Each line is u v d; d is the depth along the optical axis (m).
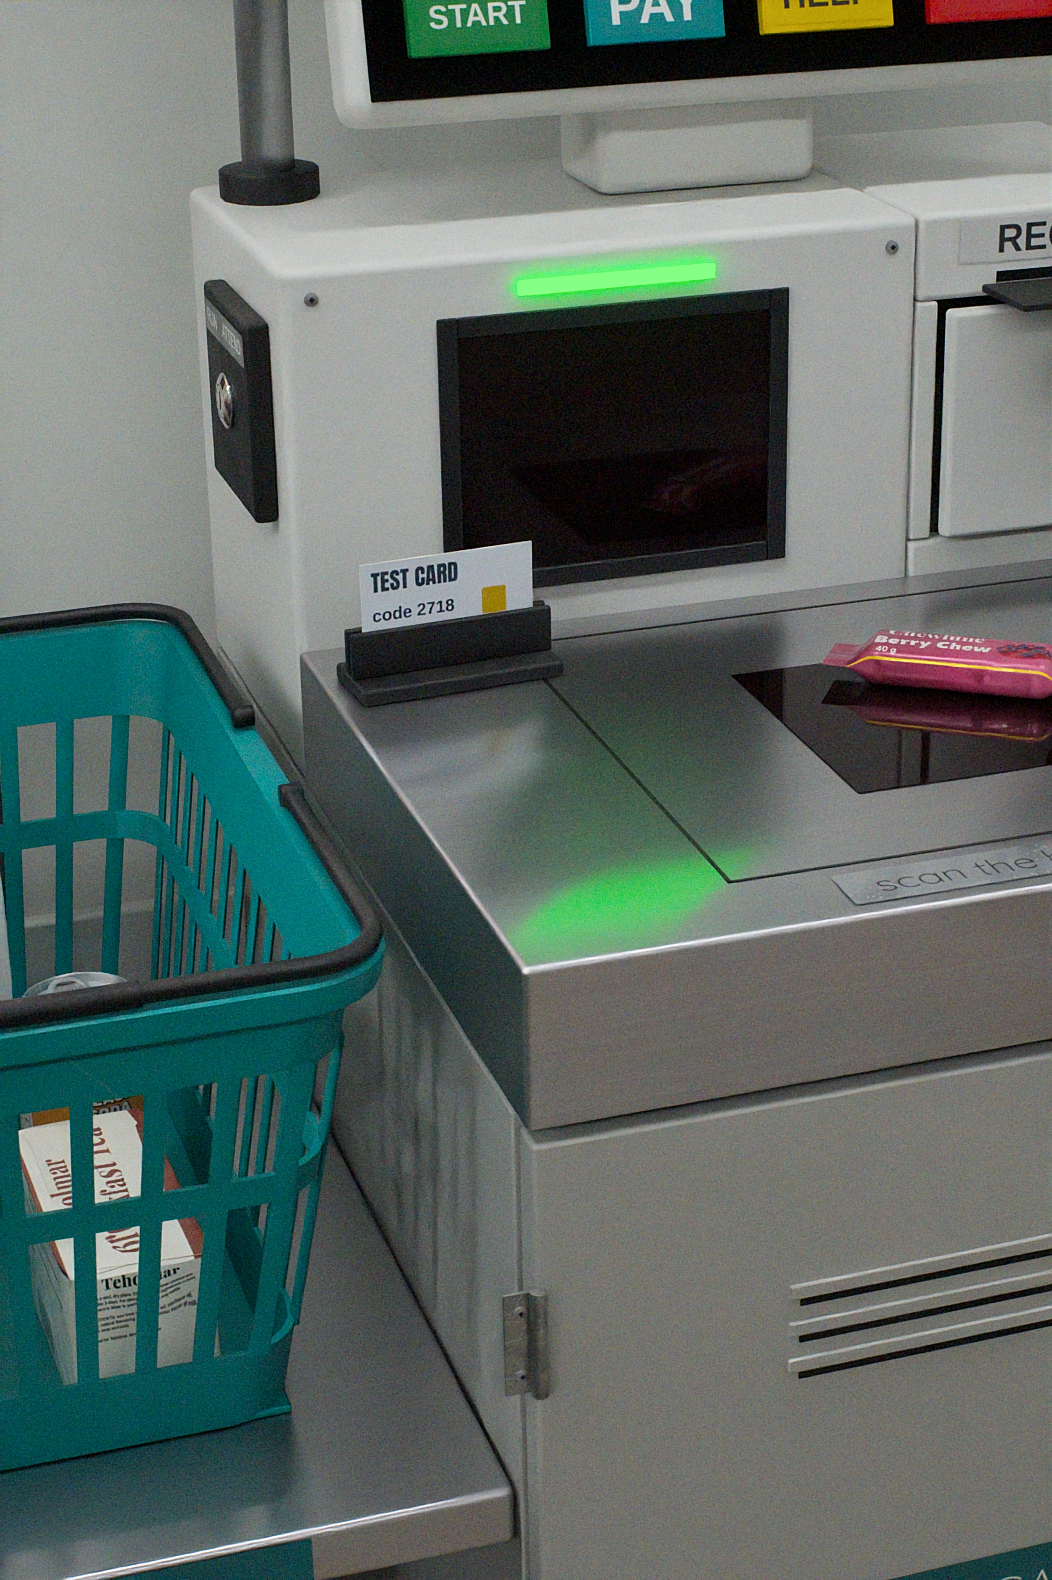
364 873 1.319
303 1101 1.156
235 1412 1.231
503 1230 1.159
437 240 1.375
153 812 1.723
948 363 1.435
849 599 1.450
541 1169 1.112
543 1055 1.092
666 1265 1.147
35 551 1.640
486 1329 1.211
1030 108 1.725
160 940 1.613
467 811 1.213
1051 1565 1.274
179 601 1.678
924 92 1.701
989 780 1.233
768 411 1.425
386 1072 1.332
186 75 1.565
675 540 1.435
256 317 1.365
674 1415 1.177
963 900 1.125
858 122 1.695
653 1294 1.151
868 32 1.422
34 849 1.708
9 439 1.611
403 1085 1.301
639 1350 1.159
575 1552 1.188
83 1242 1.159
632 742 1.280
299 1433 1.230
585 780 1.241
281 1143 1.164
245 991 1.111
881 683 1.331
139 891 1.739
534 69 1.376
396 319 1.348
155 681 1.494
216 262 1.461
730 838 1.182
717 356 1.405
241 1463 1.211
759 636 1.403
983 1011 1.147
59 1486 1.198
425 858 1.200
